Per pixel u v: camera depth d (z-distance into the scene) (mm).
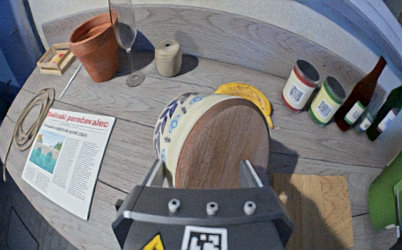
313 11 332
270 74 486
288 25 387
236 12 400
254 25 386
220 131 142
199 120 133
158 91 403
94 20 365
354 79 393
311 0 313
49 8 386
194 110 155
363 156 344
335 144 361
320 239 223
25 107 320
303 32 387
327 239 224
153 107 374
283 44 403
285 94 401
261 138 175
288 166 320
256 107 164
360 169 318
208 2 393
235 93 396
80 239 196
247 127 159
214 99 163
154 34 453
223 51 463
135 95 390
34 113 321
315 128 385
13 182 750
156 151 190
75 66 446
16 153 236
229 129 147
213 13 385
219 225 73
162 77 432
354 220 240
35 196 204
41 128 294
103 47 333
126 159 299
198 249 60
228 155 151
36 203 197
